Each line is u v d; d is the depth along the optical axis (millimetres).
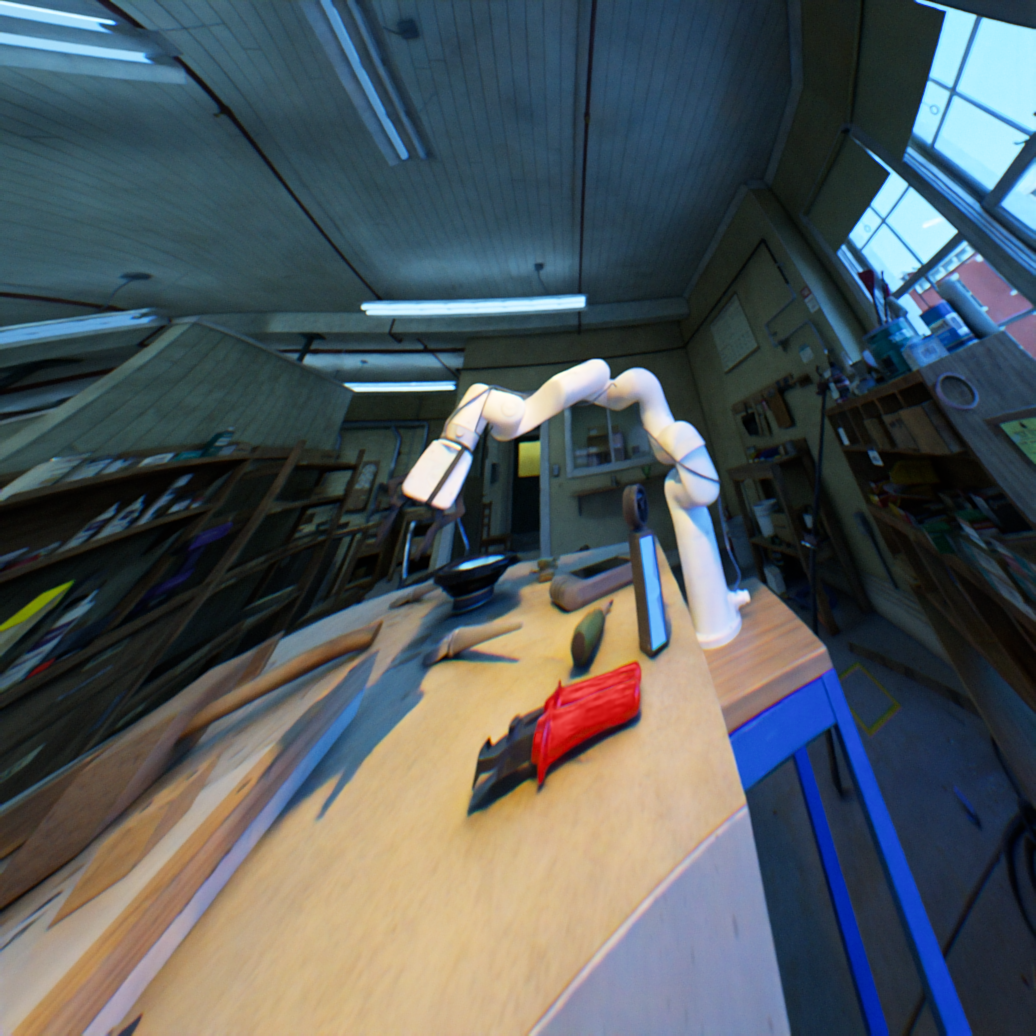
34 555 1482
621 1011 189
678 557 2703
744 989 193
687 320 4670
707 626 470
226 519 2004
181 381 1861
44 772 1467
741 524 2431
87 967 267
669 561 2670
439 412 6138
